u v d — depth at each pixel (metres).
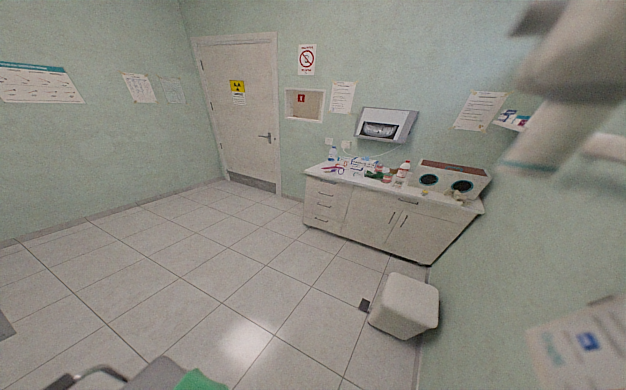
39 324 1.169
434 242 1.545
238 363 1.067
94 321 1.204
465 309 0.927
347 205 1.727
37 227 1.780
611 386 0.289
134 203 2.341
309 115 3.681
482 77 1.282
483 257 1.002
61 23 1.439
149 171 2.335
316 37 1.565
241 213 2.402
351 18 1.405
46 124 1.577
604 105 0.239
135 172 2.222
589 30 0.198
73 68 1.568
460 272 1.157
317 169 1.726
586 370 0.324
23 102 1.448
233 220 2.259
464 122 1.456
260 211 2.474
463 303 0.967
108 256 1.664
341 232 1.967
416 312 1.007
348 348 1.168
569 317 0.388
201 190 2.880
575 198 0.651
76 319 1.207
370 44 1.440
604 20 0.190
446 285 1.248
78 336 1.128
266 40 1.744
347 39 1.484
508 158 0.314
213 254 1.767
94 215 2.076
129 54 1.789
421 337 1.194
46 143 1.618
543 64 0.240
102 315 1.239
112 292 1.380
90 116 1.755
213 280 1.524
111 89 1.790
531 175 0.293
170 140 2.378
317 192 1.799
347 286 1.560
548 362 0.383
